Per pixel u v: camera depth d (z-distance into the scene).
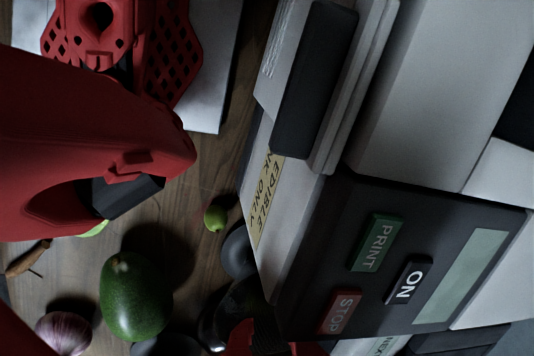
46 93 0.064
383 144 0.109
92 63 0.149
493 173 0.131
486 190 0.135
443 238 0.142
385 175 0.116
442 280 0.159
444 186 0.127
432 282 0.157
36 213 0.092
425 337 0.274
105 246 0.297
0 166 0.060
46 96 0.064
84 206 0.126
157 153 0.103
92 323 0.339
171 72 0.224
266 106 0.189
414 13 0.093
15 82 0.057
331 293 0.139
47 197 0.103
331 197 0.128
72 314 0.310
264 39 0.247
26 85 0.059
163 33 0.201
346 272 0.136
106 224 0.282
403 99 0.103
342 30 0.100
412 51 0.096
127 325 0.262
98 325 0.342
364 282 0.142
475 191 0.133
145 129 0.094
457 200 0.135
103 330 0.348
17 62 0.059
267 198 0.191
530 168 0.137
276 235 0.168
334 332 0.150
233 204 0.311
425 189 0.132
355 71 0.101
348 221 0.122
